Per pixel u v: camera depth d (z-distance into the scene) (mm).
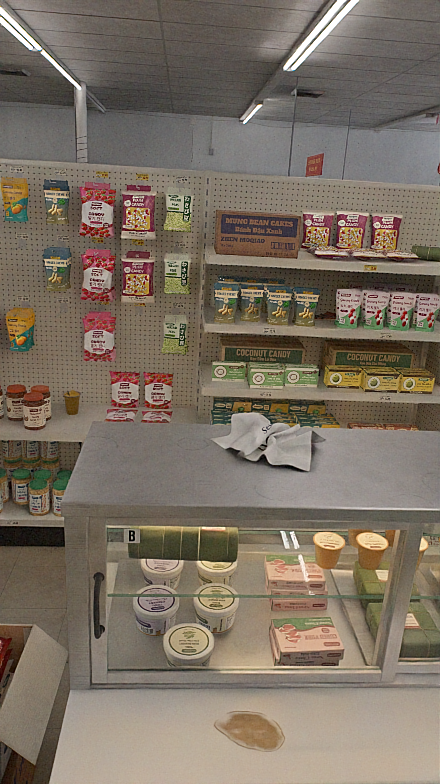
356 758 1068
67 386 3144
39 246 2896
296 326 2699
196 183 2844
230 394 2768
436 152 10841
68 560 1078
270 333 2682
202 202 2875
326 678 1217
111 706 1144
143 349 3102
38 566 2841
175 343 2976
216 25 4748
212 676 1196
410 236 2993
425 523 1133
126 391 3117
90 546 1076
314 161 4850
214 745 1076
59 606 2582
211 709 1151
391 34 4696
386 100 7752
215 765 1039
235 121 10454
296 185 2876
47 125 10287
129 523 1066
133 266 2822
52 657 1798
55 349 3073
